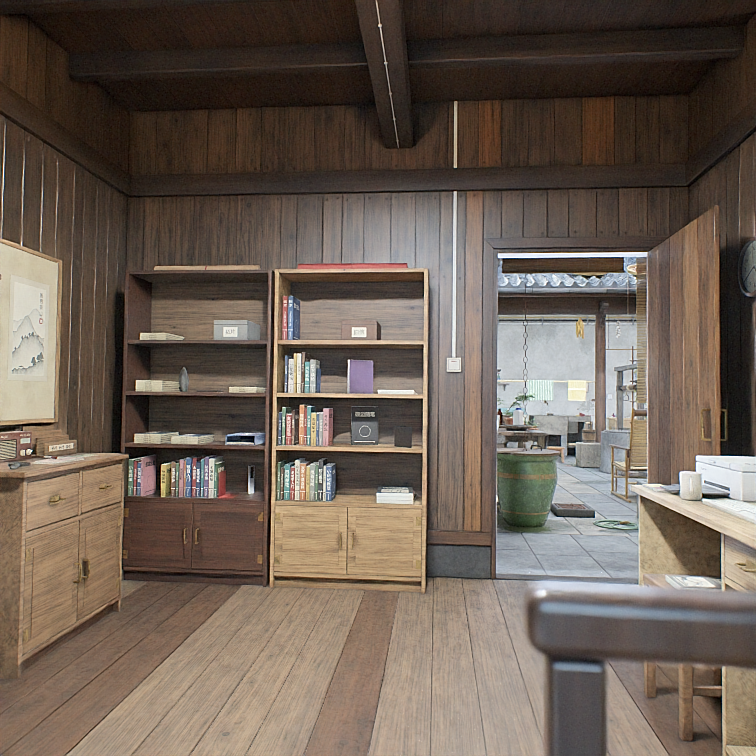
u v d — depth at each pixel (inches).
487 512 152.23
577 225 153.46
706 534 105.85
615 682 97.25
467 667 102.00
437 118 157.57
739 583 71.84
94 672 98.53
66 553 107.95
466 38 129.69
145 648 108.21
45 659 103.19
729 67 130.67
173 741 79.16
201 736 80.43
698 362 121.24
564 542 192.88
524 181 153.81
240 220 161.36
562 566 164.93
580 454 408.61
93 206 148.14
